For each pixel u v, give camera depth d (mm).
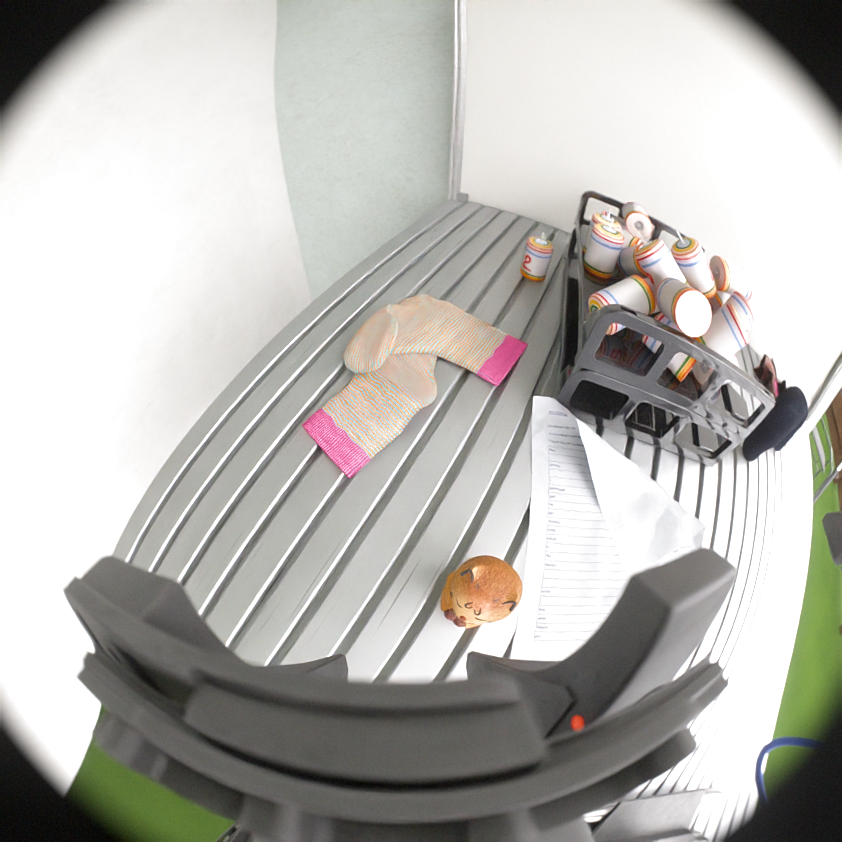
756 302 354
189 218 651
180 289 758
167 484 285
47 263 209
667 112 186
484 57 291
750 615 167
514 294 455
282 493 289
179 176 520
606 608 227
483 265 473
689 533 240
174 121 330
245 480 293
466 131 479
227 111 473
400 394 318
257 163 737
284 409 335
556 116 363
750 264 310
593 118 323
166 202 541
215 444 312
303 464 305
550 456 308
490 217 573
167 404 883
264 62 371
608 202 376
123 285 555
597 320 227
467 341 374
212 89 332
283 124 675
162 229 586
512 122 419
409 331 369
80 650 313
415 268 465
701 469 301
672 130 222
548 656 210
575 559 255
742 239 288
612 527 267
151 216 522
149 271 621
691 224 370
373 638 224
